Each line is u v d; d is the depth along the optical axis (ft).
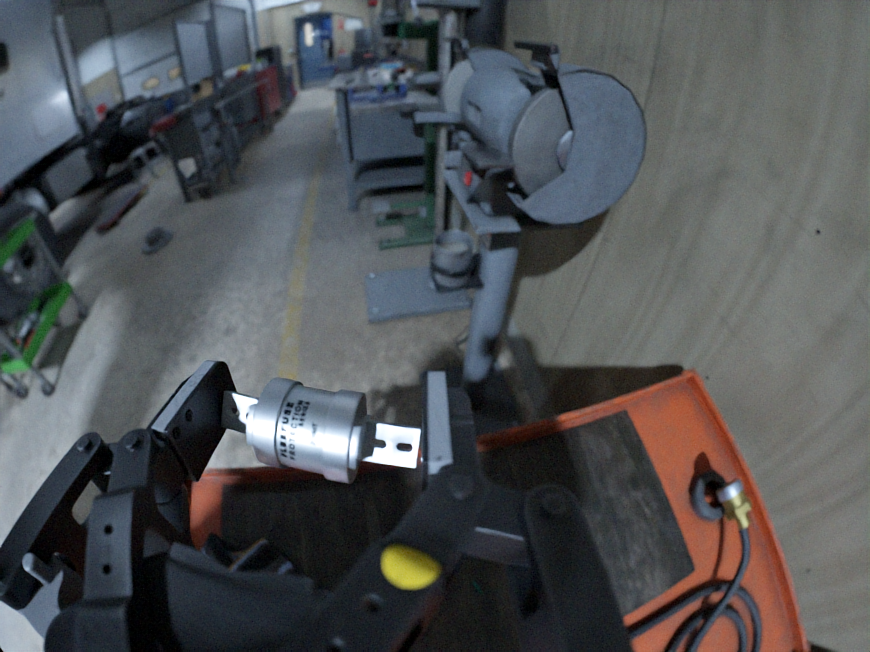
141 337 4.733
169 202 8.680
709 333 1.483
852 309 0.600
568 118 1.164
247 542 1.011
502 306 2.749
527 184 1.385
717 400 1.435
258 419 0.271
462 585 0.971
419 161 8.098
